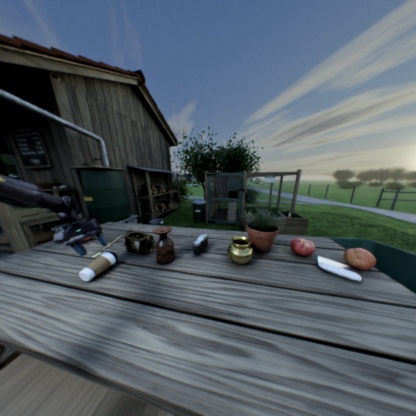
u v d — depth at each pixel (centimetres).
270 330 29.8
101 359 24.7
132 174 285.0
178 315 32.6
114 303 35.9
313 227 279.3
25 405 30.1
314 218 342.5
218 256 57.5
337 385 21.4
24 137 190.9
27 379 34.0
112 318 32.0
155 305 35.9
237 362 24.2
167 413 28.9
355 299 37.5
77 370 24.2
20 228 142.1
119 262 54.4
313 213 391.9
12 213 136.5
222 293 38.8
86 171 171.6
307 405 19.5
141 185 318.9
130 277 45.5
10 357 48.9
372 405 19.5
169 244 51.8
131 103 278.5
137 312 33.4
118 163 254.2
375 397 20.2
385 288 40.2
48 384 33.1
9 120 189.5
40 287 41.4
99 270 44.9
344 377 22.3
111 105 235.1
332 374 22.6
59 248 65.1
